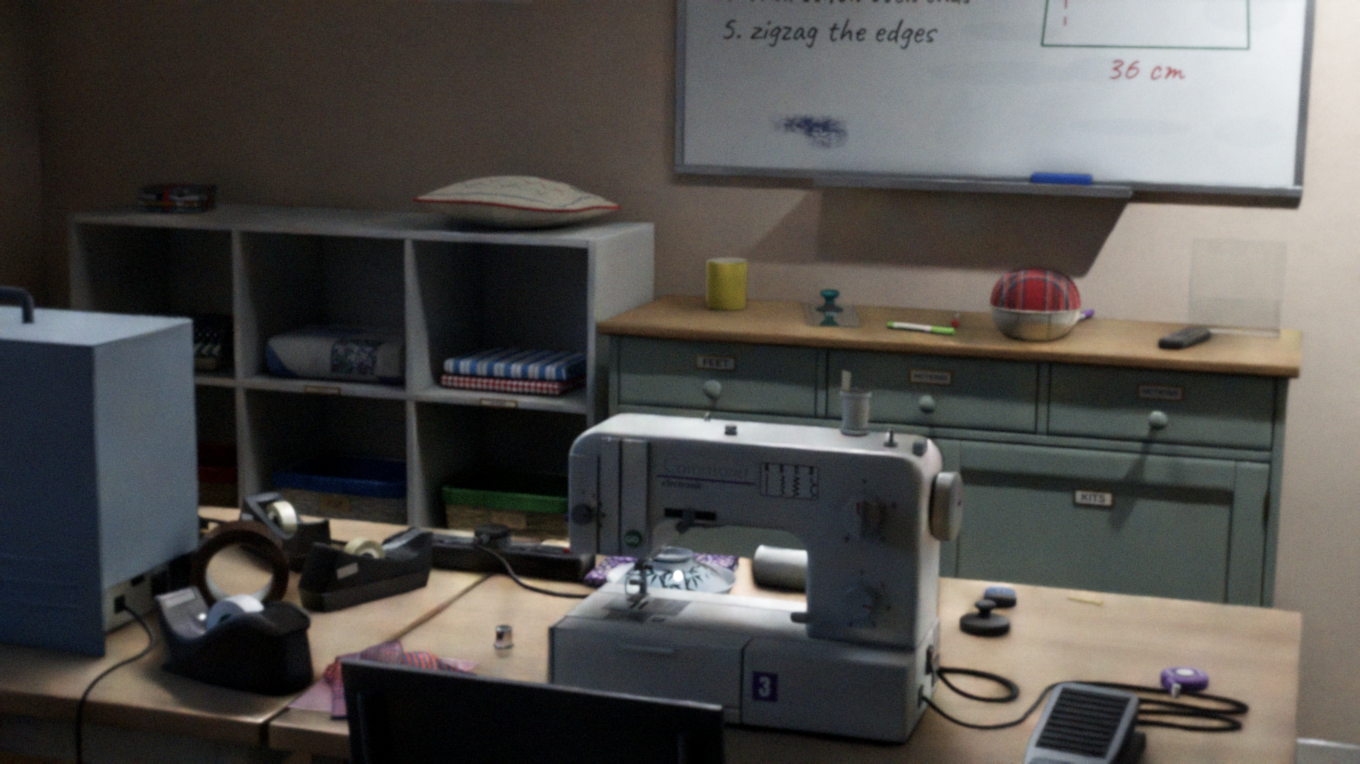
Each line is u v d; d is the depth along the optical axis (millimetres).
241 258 3963
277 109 4266
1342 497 3731
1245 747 1999
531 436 4201
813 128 3906
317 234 3892
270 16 4235
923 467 1993
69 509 2213
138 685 2138
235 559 2637
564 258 4112
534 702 1837
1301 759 3820
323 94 4227
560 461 4191
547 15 4047
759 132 3941
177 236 4379
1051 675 2212
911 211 3888
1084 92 3738
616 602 2159
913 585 1999
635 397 3692
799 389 3594
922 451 1997
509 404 3825
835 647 2015
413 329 3867
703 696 2032
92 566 2216
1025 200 3817
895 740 1977
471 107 4130
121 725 2085
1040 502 3501
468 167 4155
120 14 4343
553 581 2554
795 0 3875
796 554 2524
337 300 4286
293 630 2111
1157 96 3700
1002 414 3489
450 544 2604
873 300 3940
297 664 2120
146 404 2276
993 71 3783
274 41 4242
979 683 2182
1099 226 3783
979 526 3541
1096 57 3721
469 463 4175
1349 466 3718
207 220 3977
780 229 3974
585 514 2077
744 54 3924
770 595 2505
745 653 2010
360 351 3950
